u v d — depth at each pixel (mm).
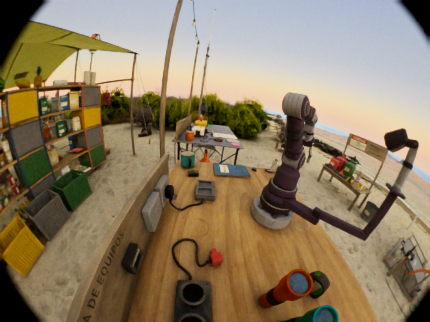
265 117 7662
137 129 4482
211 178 709
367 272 621
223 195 591
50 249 424
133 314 132
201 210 486
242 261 316
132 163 2141
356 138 1921
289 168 393
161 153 1025
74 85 889
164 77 779
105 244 142
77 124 1161
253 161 3040
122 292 140
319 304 174
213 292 228
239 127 4816
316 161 3949
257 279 266
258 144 4591
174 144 3366
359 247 949
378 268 597
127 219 214
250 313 182
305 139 447
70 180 1050
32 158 496
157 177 395
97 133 1592
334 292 192
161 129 943
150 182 338
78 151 1266
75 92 977
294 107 249
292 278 163
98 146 1674
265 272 285
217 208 509
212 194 543
